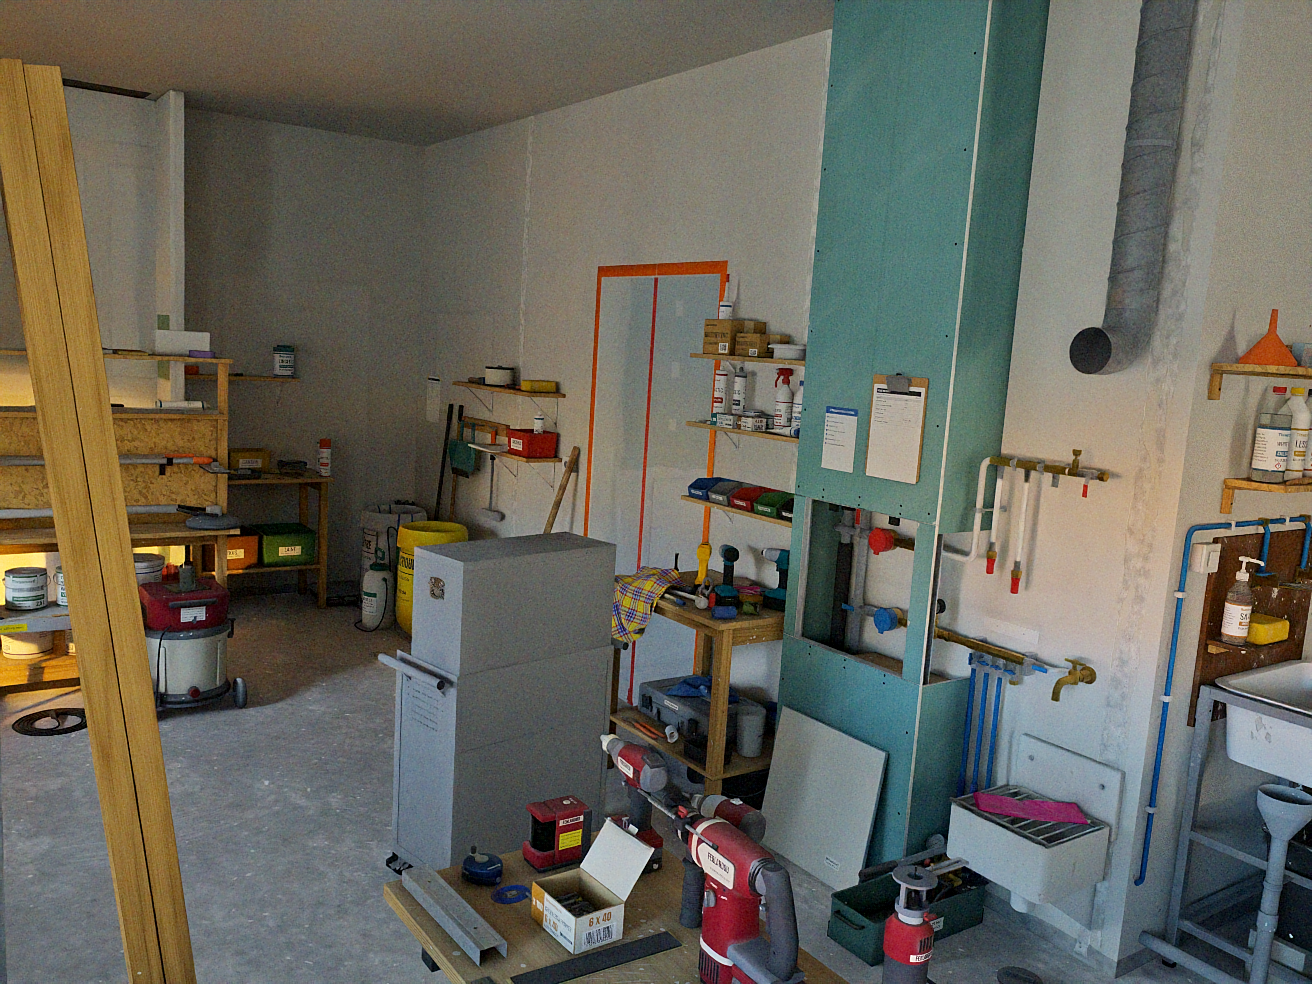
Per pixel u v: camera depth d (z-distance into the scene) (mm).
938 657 3608
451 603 3125
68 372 1523
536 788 3396
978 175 3120
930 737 3392
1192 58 2839
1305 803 2828
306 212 6643
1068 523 3186
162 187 5939
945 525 3275
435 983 2885
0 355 5787
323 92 5552
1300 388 3001
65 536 1553
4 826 3603
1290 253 3045
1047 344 3226
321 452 6460
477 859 1912
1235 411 3005
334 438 6960
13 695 4816
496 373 5899
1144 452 2983
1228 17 2758
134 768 1657
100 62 5191
